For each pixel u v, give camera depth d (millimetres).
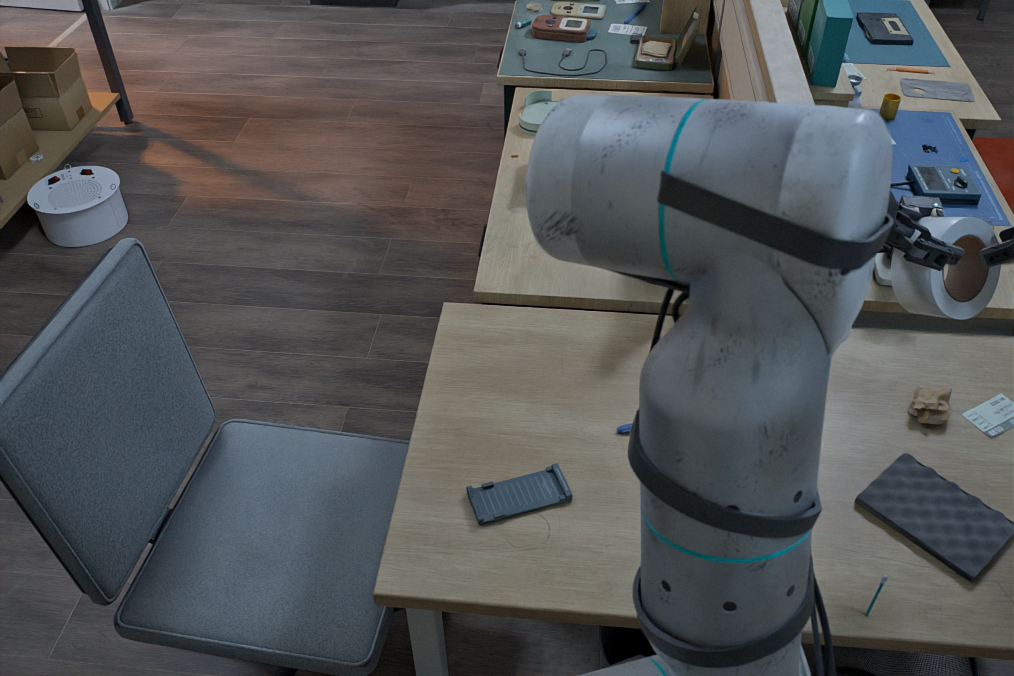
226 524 1520
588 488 1229
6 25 4307
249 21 4305
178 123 3548
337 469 1606
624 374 1397
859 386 1372
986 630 1063
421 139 3433
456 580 1122
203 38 4161
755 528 487
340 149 3382
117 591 1413
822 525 1179
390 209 3073
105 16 4373
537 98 2046
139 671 1817
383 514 1532
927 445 1282
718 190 433
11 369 1194
